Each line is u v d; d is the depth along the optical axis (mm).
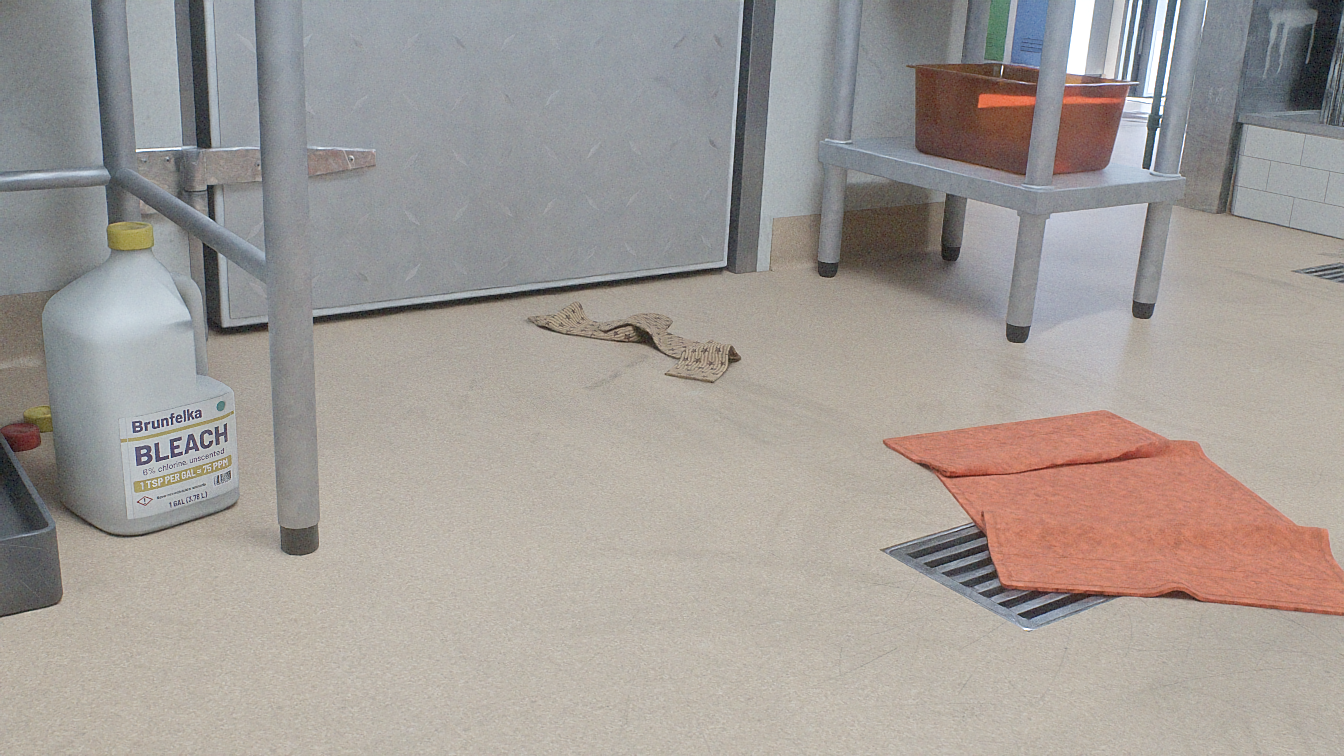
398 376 1834
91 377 1272
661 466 1575
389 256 2064
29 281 1771
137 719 1029
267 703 1060
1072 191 2092
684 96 2299
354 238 2022
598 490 1498
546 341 2024
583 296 2281
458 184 2097
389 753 1006
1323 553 1418
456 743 1023
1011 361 2050
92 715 1031
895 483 1562
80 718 1026
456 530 1381
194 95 1892
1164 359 2103
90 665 1098
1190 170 3382
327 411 1691
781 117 2439
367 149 1984
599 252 2290
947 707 1107
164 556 1291
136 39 1761
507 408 1736
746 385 1875
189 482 1348
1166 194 2240
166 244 1862
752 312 2239
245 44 1843
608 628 1204
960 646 1205
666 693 1106
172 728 1021
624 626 1209
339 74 1934
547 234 2219
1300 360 2138
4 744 988
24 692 1055
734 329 2137
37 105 1715
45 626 1154
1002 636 1227
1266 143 3229
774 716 1081
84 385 1282
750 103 2389
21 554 1155
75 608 1186
